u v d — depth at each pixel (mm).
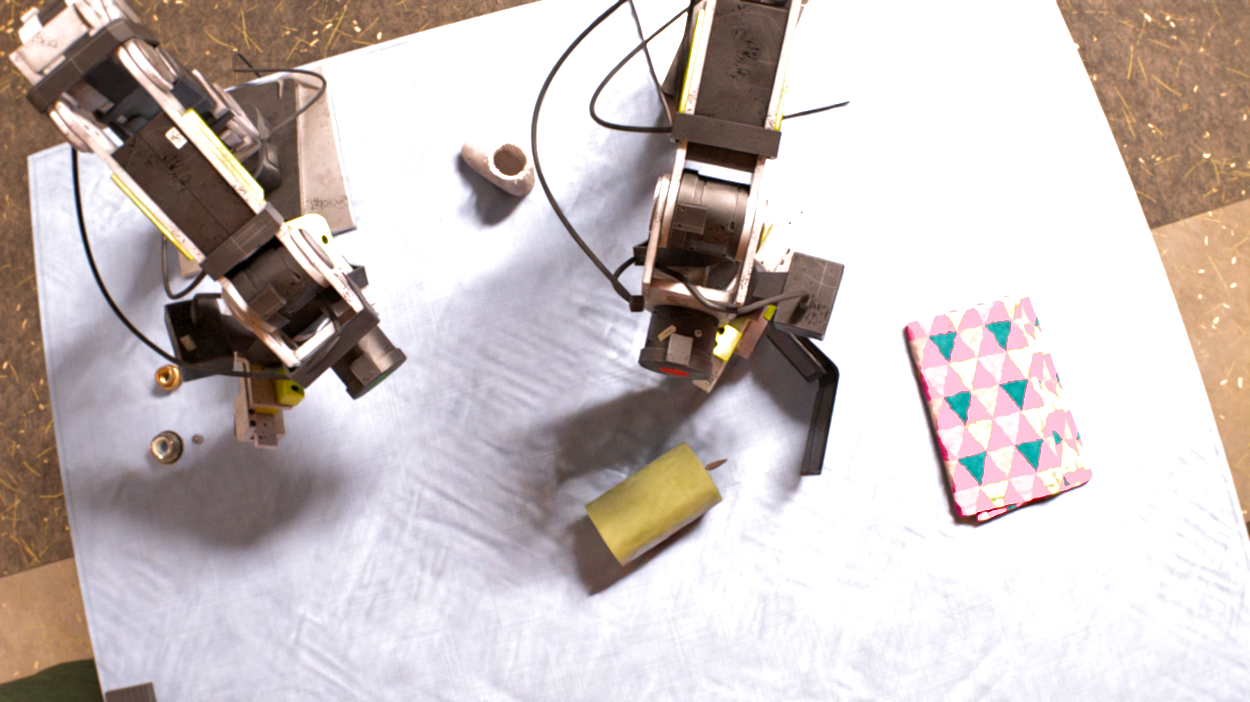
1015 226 929
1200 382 899
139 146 528
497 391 897
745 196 570
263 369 741
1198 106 1812
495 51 964
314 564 865
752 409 894
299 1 1849
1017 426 875
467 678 846
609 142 945
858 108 953
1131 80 1821
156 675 843
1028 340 894
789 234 746
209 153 549
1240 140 1798
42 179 940
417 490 879
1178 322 911
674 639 854
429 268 920
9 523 1644
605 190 935
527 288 916
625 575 865
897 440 888
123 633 850
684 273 645
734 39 538
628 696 844
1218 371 1704
